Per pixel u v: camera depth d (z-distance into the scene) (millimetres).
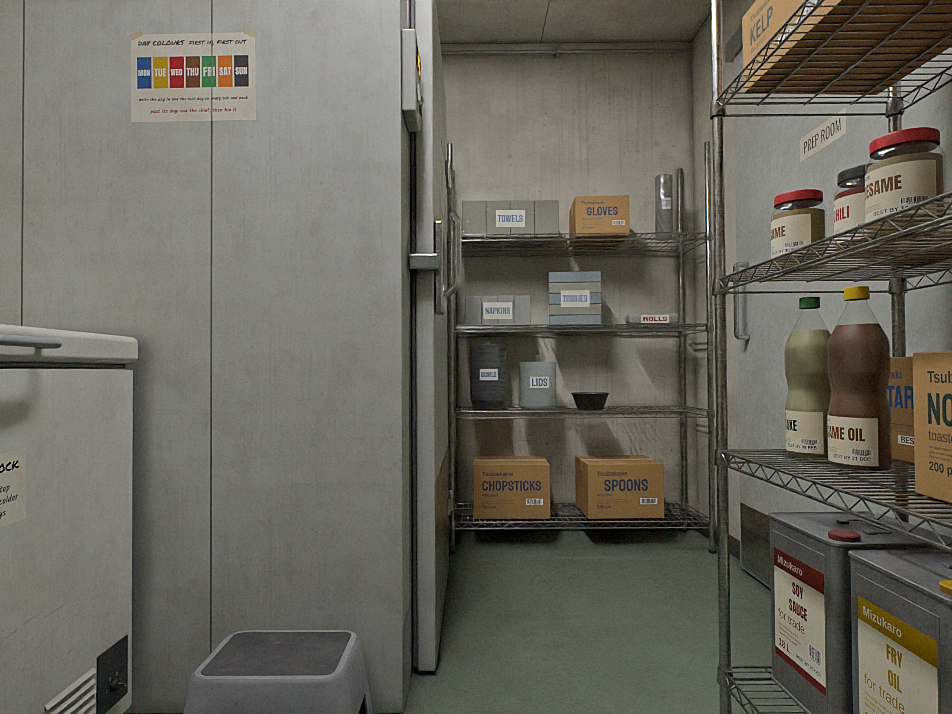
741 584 2237
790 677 1207
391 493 1415
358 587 1412
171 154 1433
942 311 1359
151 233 1430
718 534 1336
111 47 1438
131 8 1439
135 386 1424
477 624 1897
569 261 3027
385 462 1417
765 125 2174
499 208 2729
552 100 3041
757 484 2251
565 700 1458
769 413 2157
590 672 1592
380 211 1427
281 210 1429
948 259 1081
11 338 944
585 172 3034
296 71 1434
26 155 1435
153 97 1435
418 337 1591
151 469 1420
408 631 1511
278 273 1426
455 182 3038
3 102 1438
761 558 2221
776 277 1278
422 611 1579
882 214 902
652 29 2930
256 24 1437
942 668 817
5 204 1433
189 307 1426
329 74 1433
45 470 1092
